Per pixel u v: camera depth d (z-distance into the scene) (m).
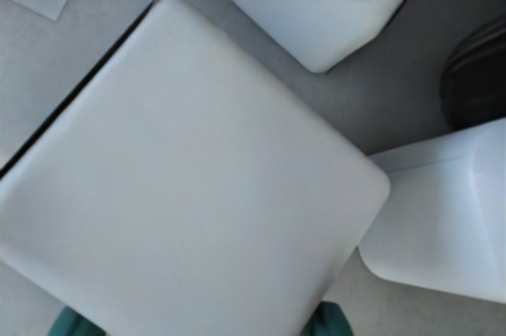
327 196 0.137
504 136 0.146
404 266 0.192
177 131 0.128
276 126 0.134
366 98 0.236
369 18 0.176
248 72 0.134
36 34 0.201
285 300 0.131
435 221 0.165
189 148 0.128
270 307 0.130
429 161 0.165
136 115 0.126
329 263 0.135
